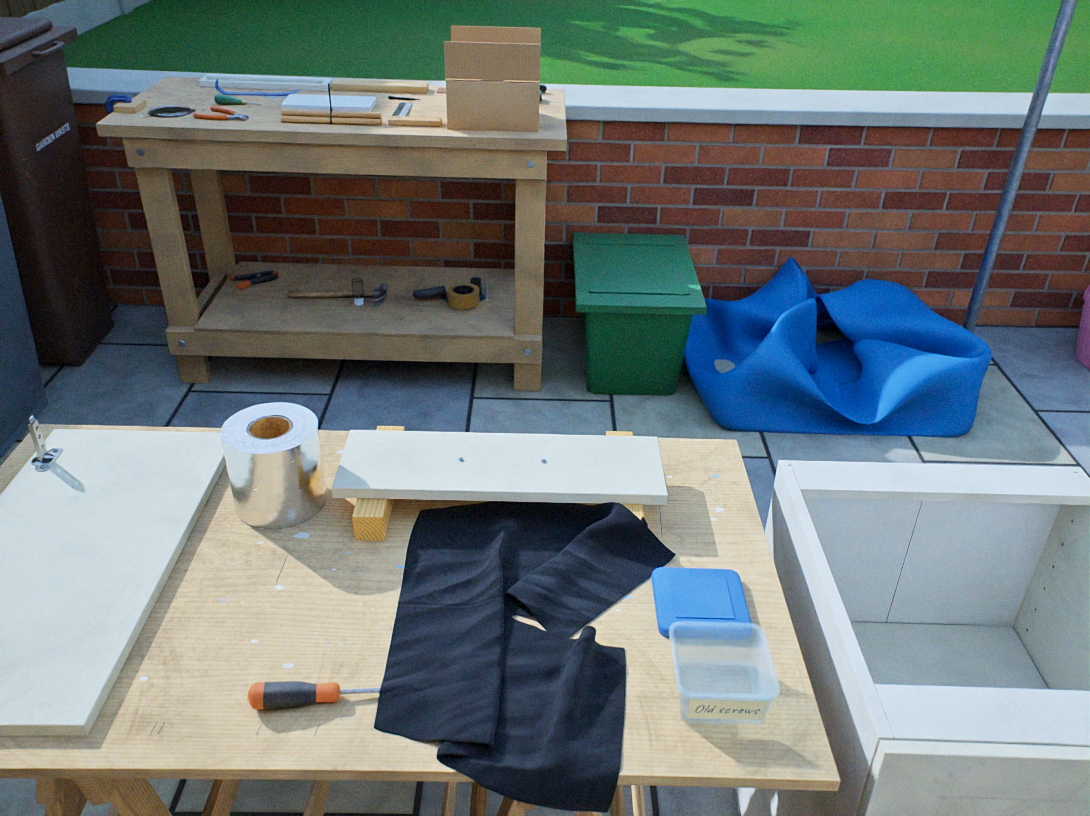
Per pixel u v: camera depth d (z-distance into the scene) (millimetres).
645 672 1187
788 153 3280
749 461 2834
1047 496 1524
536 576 1304
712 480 1534
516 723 1113
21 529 1362
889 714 1142
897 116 3188
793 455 2868
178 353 3032
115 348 3320
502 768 1060
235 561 1342
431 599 1283
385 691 1139
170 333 2993
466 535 1398
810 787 1070
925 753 1099
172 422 2936
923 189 3353
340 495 1394
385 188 3352
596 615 1265
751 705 1095
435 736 1087
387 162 2696
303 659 1192
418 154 2683
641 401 3111
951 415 2967
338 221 3418
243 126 2651
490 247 3469
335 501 1463
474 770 1059
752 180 3331
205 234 3290
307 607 1269
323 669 1179
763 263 3499
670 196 3363
